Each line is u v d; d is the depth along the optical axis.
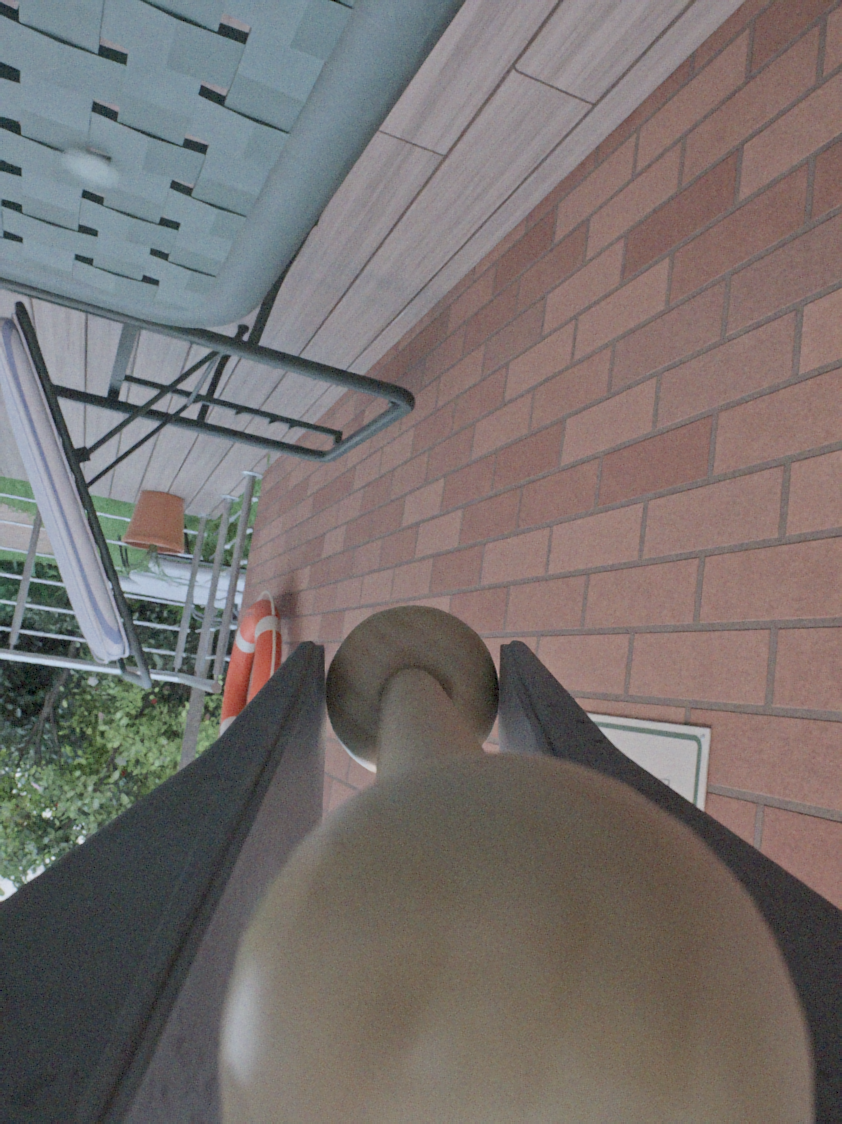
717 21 1.110
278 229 0.381
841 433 0.805
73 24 0.276
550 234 1.492
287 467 3.392
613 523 1.138
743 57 1.061
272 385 2.728
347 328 2.215
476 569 1.521
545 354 1.423
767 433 0.897
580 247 1.376
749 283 0.969
